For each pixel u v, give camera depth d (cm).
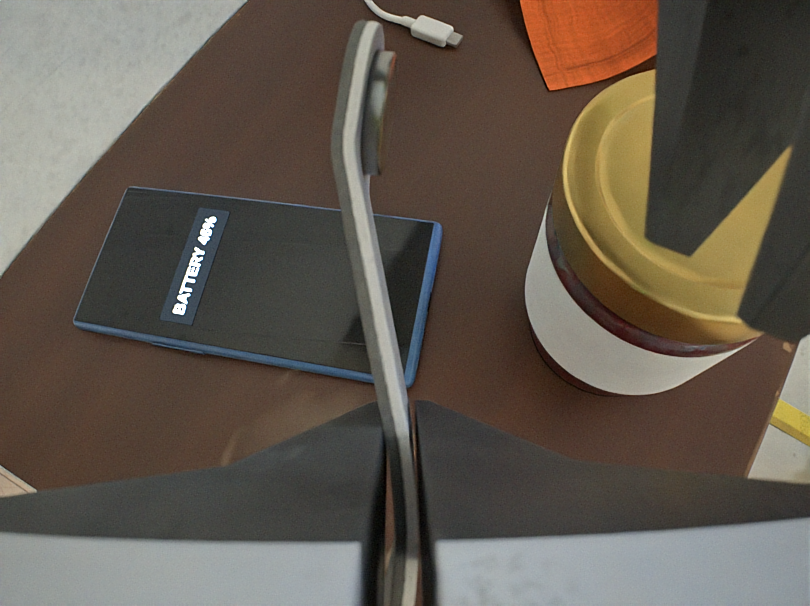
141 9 25.6
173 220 24.6
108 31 24.7
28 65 22.1
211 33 30.3
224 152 27.0
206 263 23.6
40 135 24.3
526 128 26.0
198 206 24.8
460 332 22.7
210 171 26.7
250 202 24.6
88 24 23.6
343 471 5.8
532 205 24.5
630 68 26.9
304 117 27.4
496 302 23.1
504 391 21.7
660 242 6.6
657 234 6.5
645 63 26.9
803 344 103.7
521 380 21.8
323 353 21.8
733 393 20.9
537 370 21.9
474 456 6.3
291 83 28.3
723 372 21.2
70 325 24.4
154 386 23.0
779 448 97.4
